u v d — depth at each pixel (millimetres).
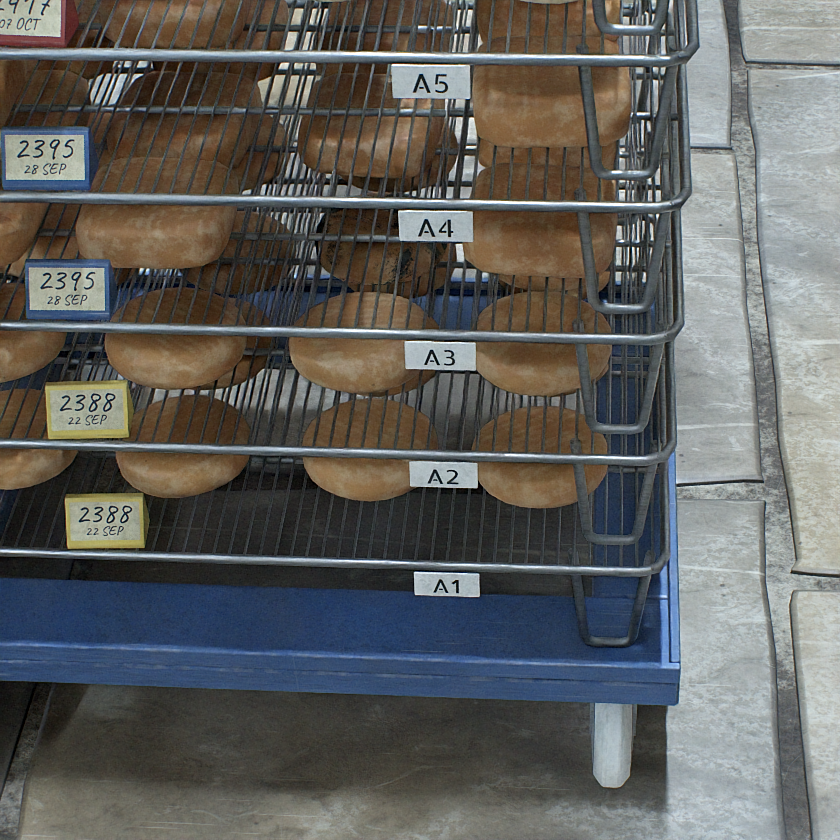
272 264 1722
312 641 1664
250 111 1484
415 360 1451
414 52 1310
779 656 1856
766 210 2429
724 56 2729
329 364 1546
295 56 1315
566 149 1421
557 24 1508
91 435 1530
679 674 1608
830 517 1993
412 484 1521
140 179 1407
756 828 1691
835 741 1764
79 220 1500
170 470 1620
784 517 2006
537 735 1780
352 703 1816
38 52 1328
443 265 1707
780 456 2078
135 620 1690
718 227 2401
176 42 1542
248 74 1716
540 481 1596
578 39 1465
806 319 2252
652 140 1364
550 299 1594
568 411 1662
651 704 1629
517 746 1771
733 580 1927
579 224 1406
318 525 2006
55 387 1524
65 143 1390
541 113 1397
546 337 1434
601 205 1364
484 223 1473
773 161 2514
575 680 1622
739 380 2170
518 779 1741
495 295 1473
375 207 1379
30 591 1721
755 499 2028
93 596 1714
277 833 1702
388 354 1546
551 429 1644
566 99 1397
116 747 1783
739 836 1685
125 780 1753
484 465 1617
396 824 1706
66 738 1793
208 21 1529
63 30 1325
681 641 1865
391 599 1700
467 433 2113
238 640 1668
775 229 2395
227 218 1514
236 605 1700
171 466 1622
